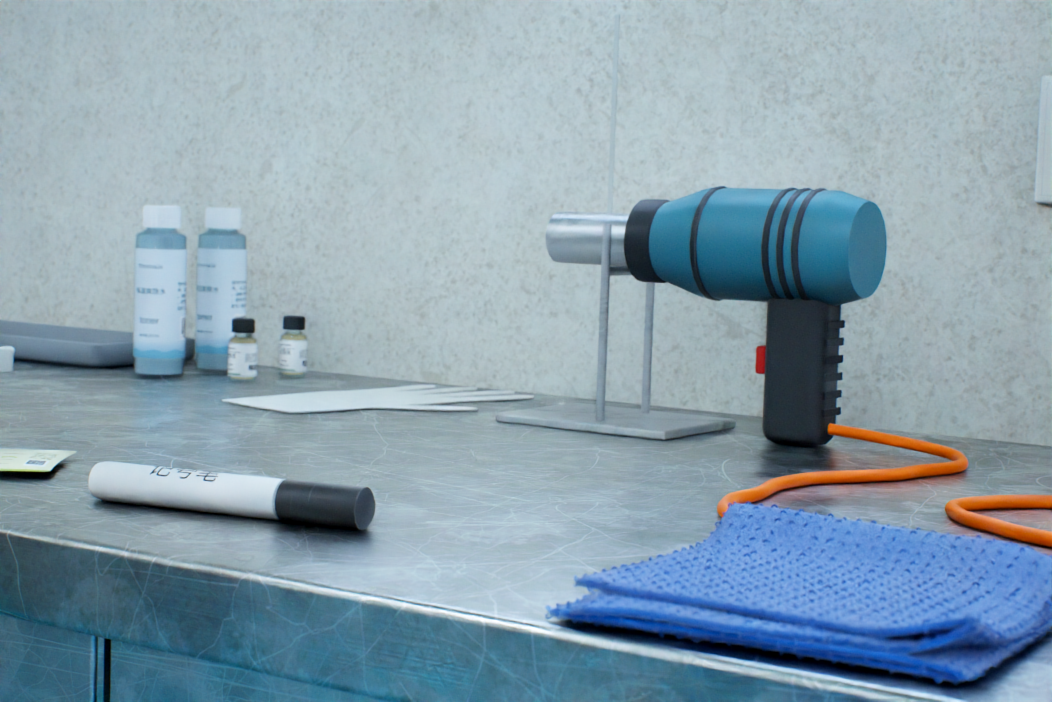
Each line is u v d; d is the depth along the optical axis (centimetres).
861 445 117.1
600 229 121.7
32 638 84.1
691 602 63.6
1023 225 121.9
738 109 133.0
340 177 153.6
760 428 124.3
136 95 166.1
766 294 114.9
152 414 120.2
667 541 80.9
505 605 66.9
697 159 135.0
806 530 72.8
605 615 63.1
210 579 72.4
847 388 129.4
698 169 135.0
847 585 66.7
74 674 82.7
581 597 68.7
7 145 175.7
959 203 124.3
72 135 170.8
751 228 113.6
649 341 125.1
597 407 120.5
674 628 62.1
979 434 124.2
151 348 143.2
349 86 152.6
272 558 74.1
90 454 101.2
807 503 92.9
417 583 70.2
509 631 64.6
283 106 156.6
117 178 167.9
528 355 144.0
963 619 58.3
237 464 99.4
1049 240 121.0
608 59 138.8
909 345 126.7
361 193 152.4
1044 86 119.8
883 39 126.7
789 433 114.8
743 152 133.0
